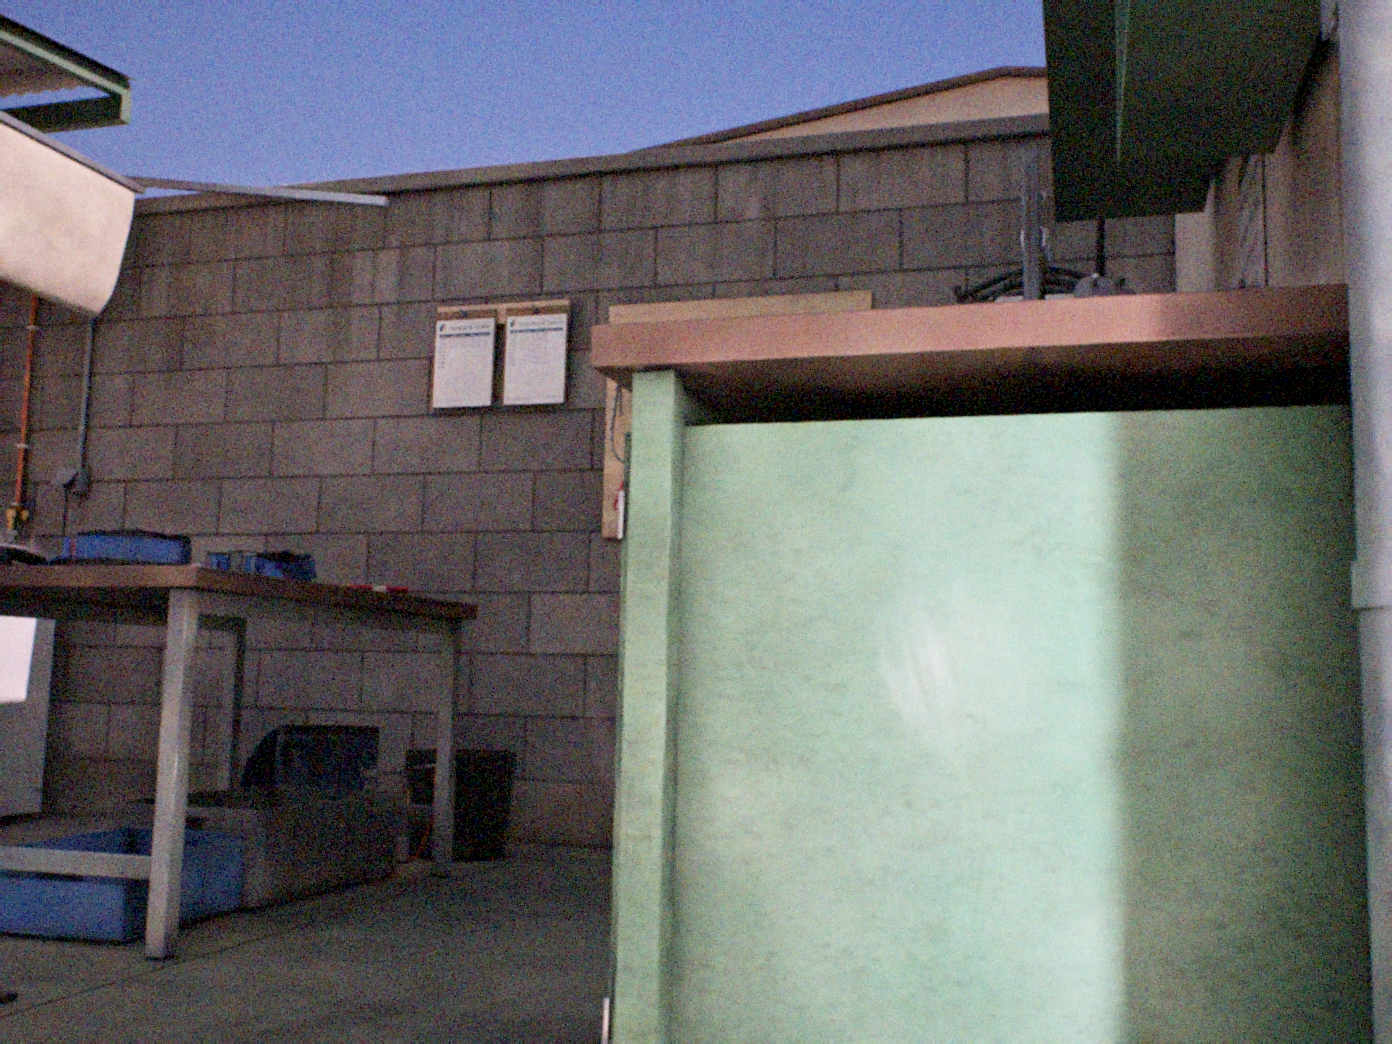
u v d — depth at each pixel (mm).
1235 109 1629
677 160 4338
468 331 4473
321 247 4709
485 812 3820
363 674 4465
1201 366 1150
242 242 4806
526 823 4241
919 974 1120
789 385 1260
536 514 4357
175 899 2450
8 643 4545
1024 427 1149
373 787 4039
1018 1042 1092
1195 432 1109
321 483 4596
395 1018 2054
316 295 4692
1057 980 1089
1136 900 1079
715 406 1365
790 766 1171
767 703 1183
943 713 1140
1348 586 1063
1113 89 2207
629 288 4360
